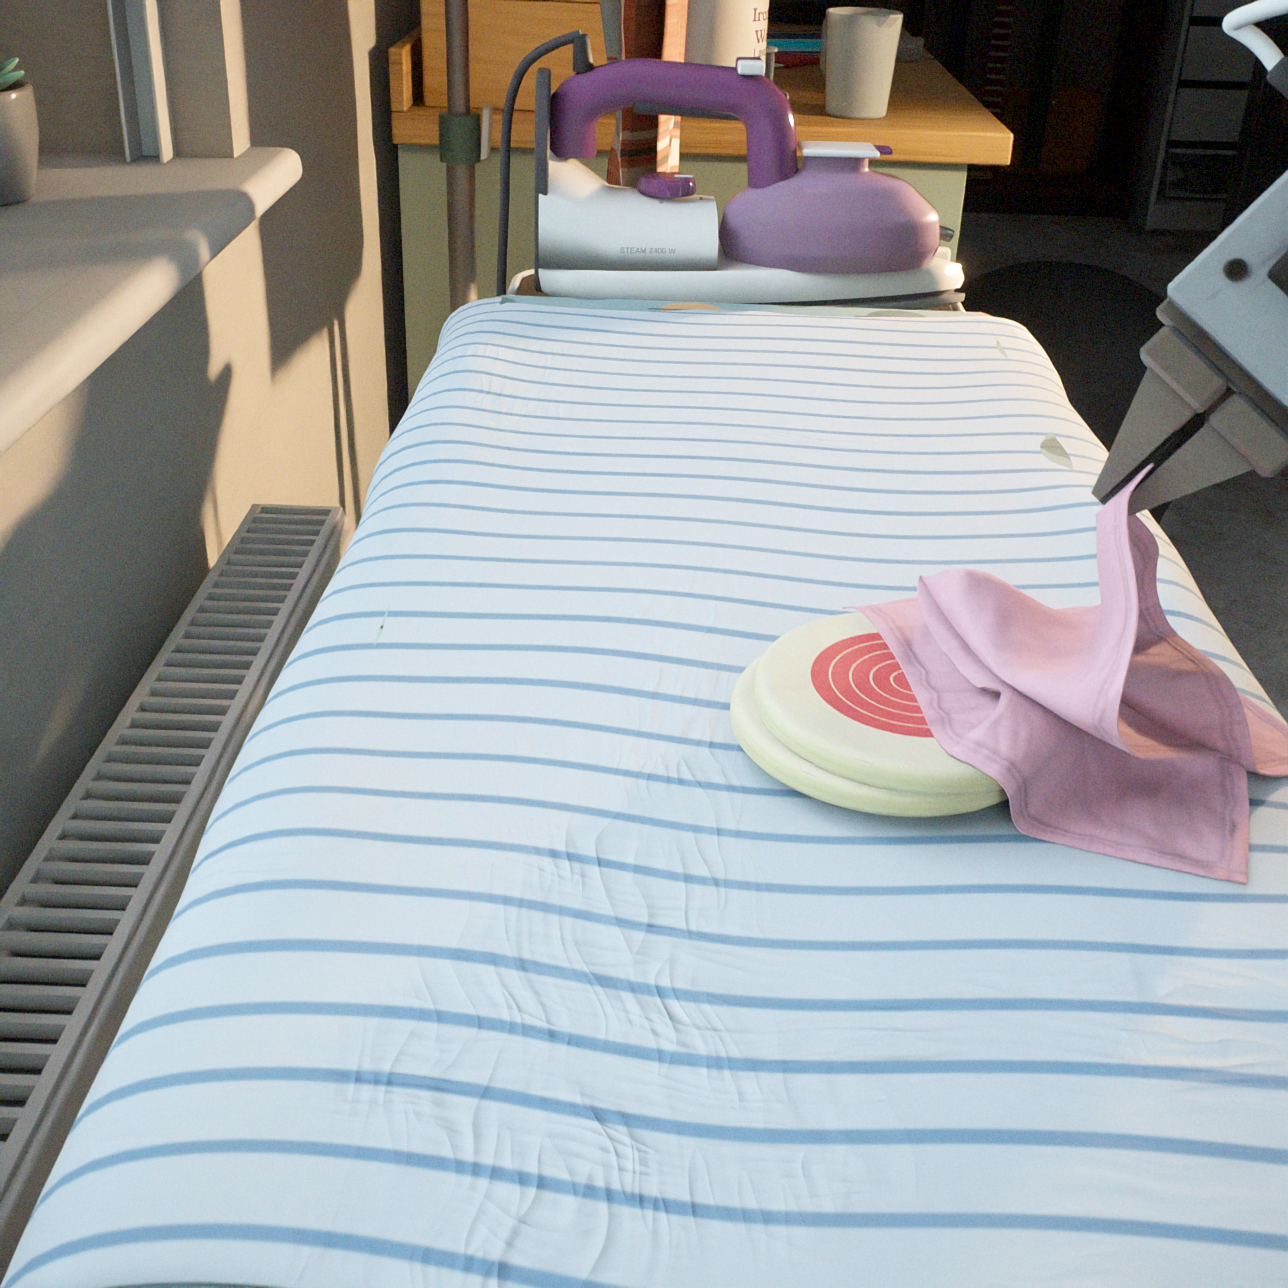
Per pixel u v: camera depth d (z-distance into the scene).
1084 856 0.451
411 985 0.393
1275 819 0.472
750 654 0.554
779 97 0.981
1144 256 4.767
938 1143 0.351
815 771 0.459
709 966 0.403
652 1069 0.369
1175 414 0.446
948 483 0.704
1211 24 4.902
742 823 0.461
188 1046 0.374
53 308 0.738
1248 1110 0.363
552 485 0.689
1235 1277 0.320
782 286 1.001
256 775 0.481
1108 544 0.454
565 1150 0.346
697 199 1.014
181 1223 0.324
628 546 0.633
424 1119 0.353
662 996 0.392
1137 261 4.708
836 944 0.412
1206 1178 0.344
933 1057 0.376
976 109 1.646
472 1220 0.327
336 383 1.422
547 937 0.412
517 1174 0.339
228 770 0.762
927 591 0.518
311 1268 0.315
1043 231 5.024
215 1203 0.329
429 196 1.577
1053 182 5.287
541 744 0.497
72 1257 0.320
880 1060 0.374
